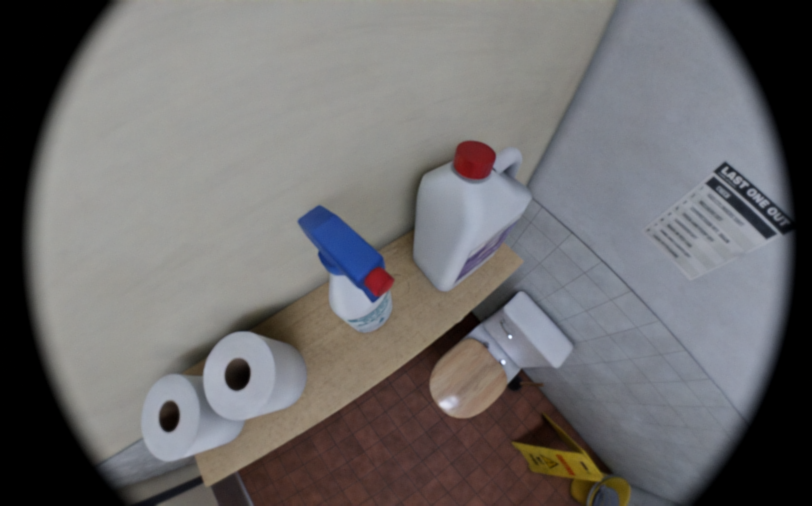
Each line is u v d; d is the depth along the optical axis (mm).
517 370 1220
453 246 253
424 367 1593
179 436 165
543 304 1021
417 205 275
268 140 163
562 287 861
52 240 79
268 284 293
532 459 1116
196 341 262
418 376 1556
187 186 140
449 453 1253
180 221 152
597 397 932
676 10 201
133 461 358
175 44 78
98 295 124
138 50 67
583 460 784
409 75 198
